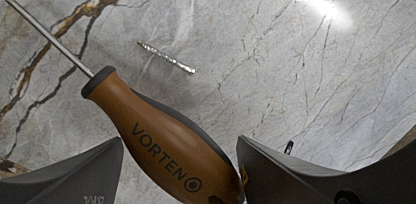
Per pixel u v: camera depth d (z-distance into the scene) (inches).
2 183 2.08
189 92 8.03
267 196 4.09
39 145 8.46
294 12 7.30
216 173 5.15
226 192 5.24
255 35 7.49
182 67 7.52
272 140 8.82
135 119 4.88
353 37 7.64
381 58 7.93
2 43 7.21
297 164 3.59
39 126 8.20
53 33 7.18
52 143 8.45
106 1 6.95
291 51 7.71
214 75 7.87
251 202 4.94
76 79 7.70
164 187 5.24
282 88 8.14
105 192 4.57
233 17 7.27
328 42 7.66
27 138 8.34
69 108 8.03
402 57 7.95
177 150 4.89
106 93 4.85
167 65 7.69
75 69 7.59
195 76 7.85
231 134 8.65
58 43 4.85
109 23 7.16
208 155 5.14
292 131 8.73
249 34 7.47
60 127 8.25
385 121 8.77
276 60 7.79
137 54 7.52
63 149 8.55
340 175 2.35
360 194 2.10
